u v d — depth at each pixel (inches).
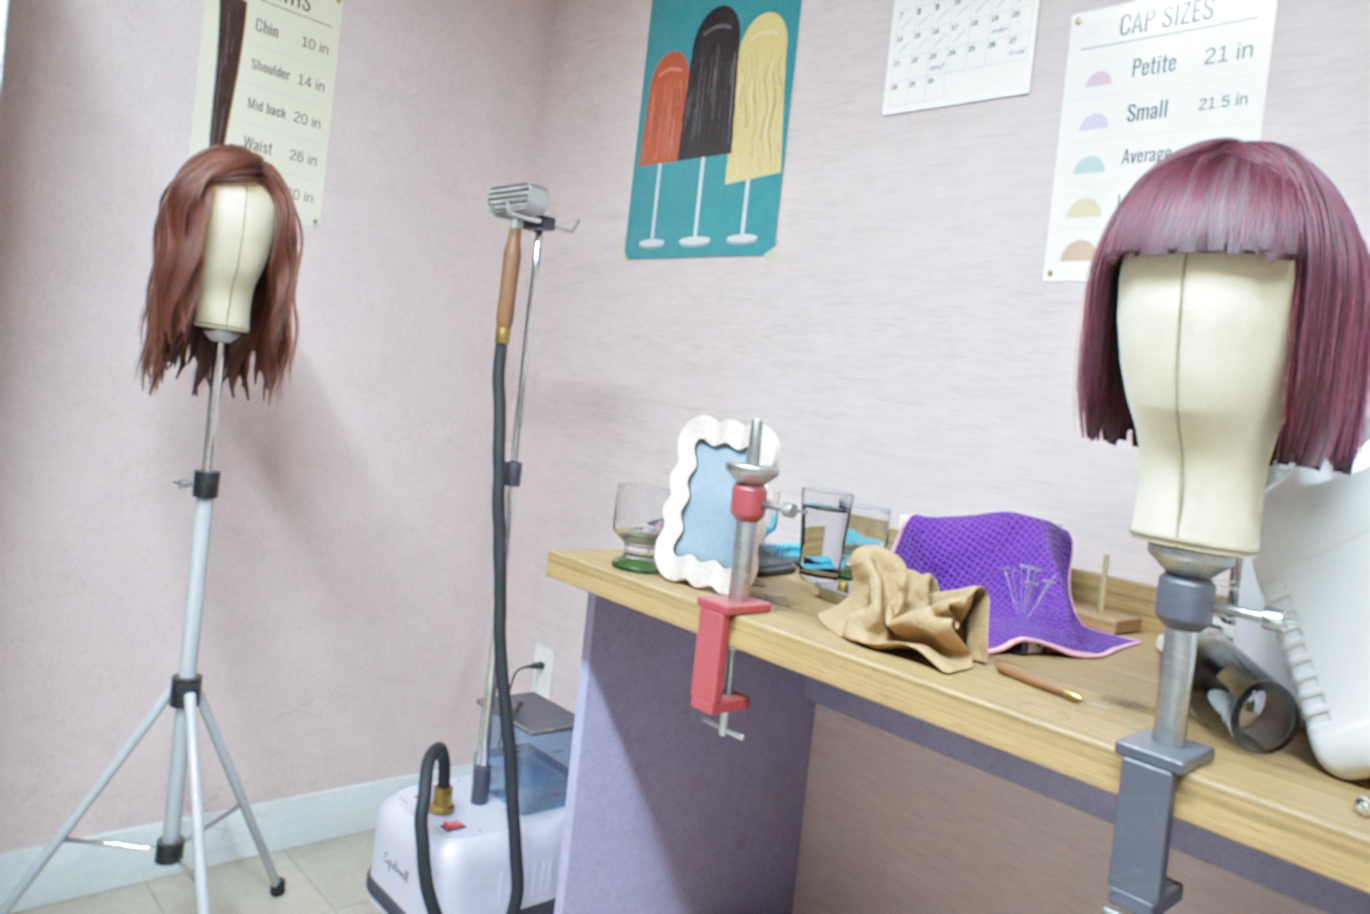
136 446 79.65
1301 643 32.28
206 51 80.63
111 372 77.89
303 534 90.21
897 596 42.84
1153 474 30.66
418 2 93.43
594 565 51.80
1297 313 27.35
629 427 90.38
